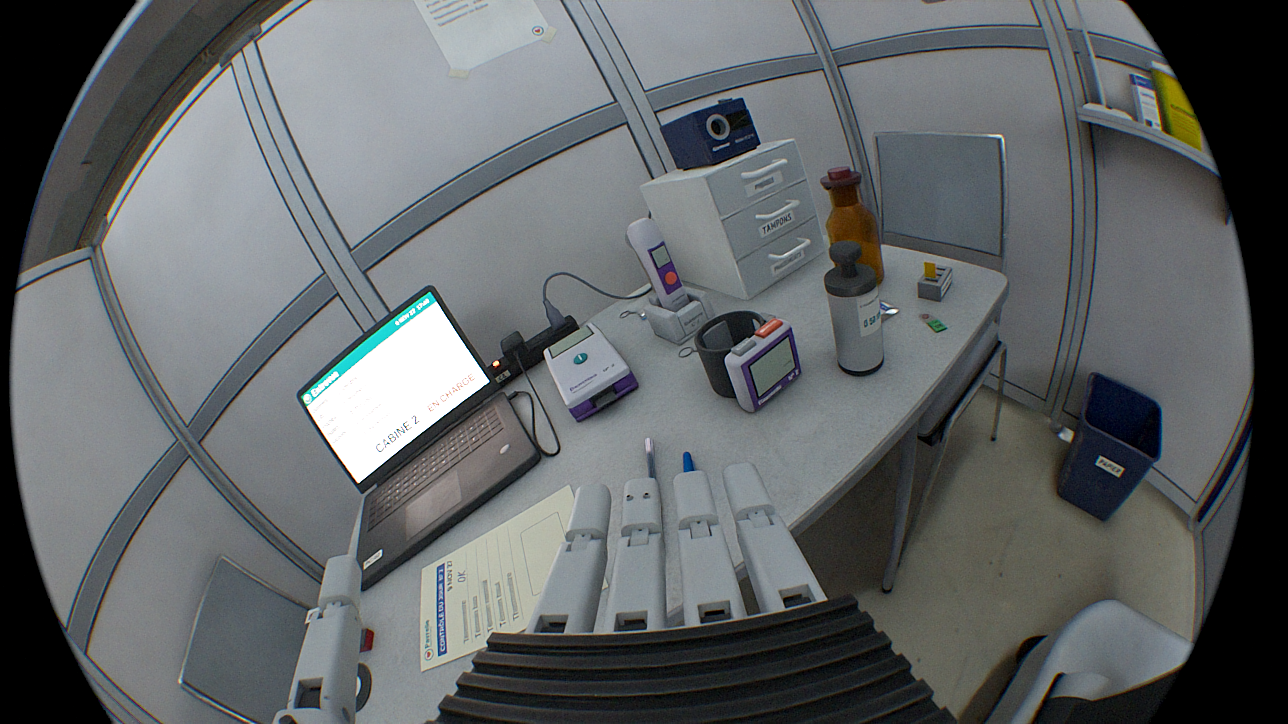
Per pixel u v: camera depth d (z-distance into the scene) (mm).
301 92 408
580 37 582
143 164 221
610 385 476
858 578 773
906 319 365
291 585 647
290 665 415
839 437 298
